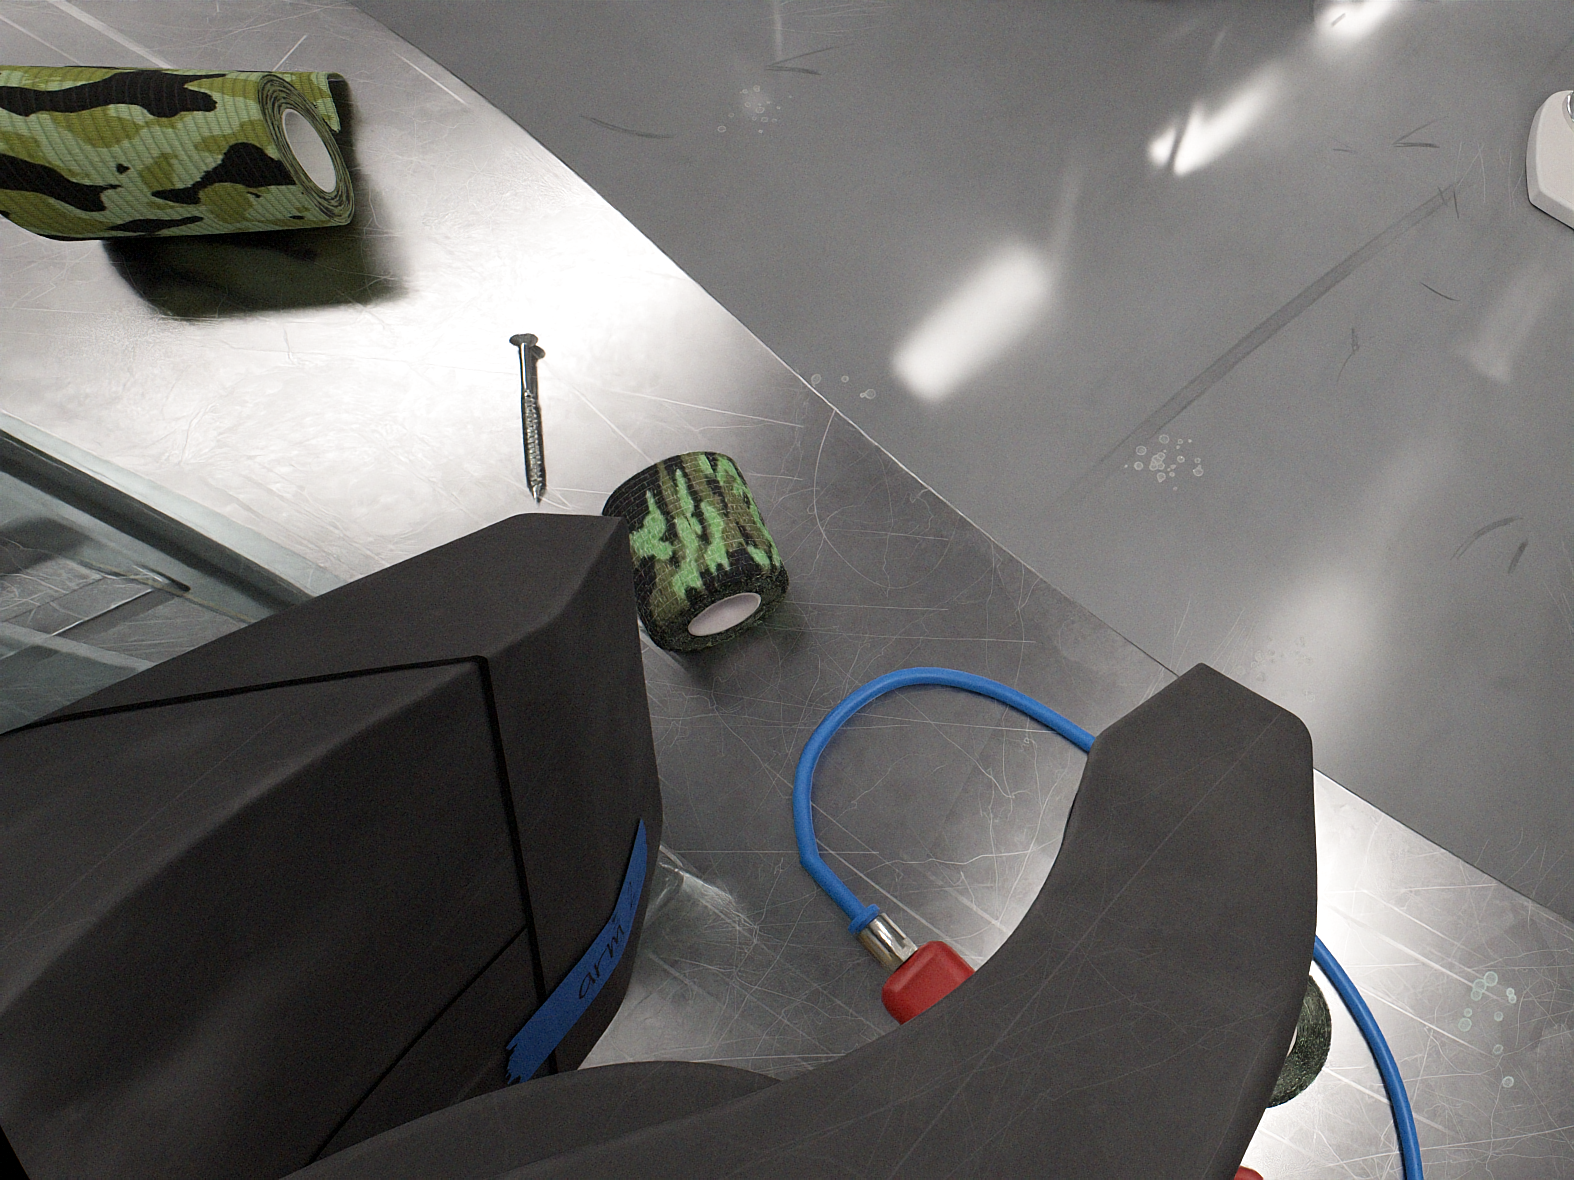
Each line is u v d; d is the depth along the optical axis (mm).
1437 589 1441
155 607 232
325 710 64
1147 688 365
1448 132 2049
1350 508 1453
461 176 330
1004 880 301
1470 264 1856
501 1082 88
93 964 50
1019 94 1599
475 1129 54
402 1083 76
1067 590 1195
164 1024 55
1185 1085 63
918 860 291
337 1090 70
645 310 342
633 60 1272
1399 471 1528
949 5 1636
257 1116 64
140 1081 55
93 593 213
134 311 266
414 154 326
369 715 64
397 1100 76
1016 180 1501
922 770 309
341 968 67
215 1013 58
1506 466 1627
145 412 255
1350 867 359
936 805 304
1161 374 1433
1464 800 1272
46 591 227
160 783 57
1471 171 2010
